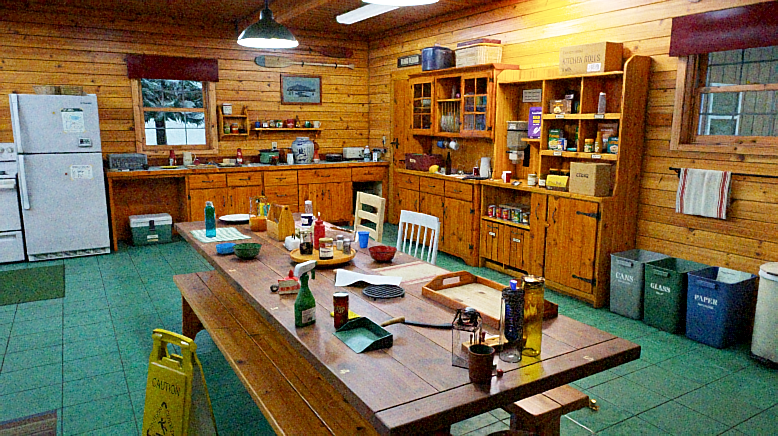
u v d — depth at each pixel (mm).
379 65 7806
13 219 5512
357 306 2119
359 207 4062
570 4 4837
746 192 3709
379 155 7829
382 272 2594
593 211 4245
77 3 5886
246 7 6043
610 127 4487
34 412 2757
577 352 1708
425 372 1567
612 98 4530
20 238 5571
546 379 1543
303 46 7515
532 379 1527
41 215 5564
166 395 2148
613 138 4337
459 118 5981
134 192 6681
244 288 2337
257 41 3333
